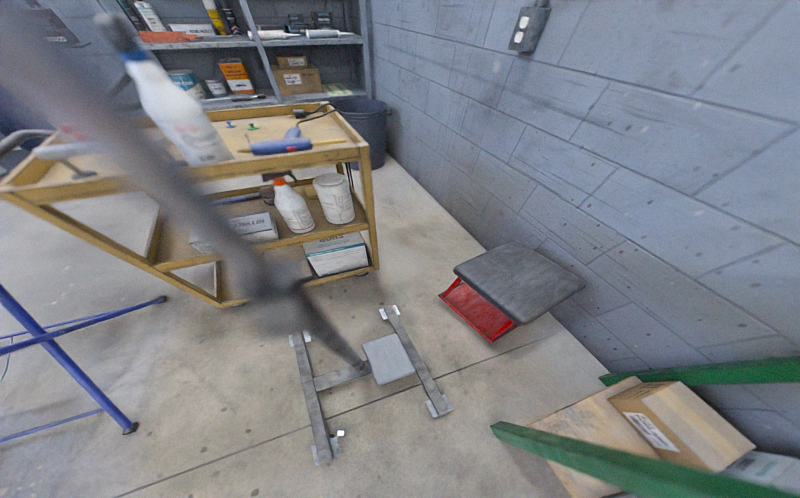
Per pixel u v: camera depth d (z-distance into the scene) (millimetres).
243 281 204
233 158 602
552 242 1051
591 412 791
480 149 1227
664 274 733
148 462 823
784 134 472
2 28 61
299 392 971
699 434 651
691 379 715
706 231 618
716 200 583
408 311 1222
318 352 1078
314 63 2112
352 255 1114
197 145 523
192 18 1687
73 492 772
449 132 1398
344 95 2047
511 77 931
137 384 981
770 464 590
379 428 896
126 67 1785
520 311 799
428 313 1217
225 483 791
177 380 993
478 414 931
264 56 1666
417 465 828
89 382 801
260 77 2077
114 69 1775
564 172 888
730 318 640
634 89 638
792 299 539
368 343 925
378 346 918
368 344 923
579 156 821
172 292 1275
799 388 579
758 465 601
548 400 966
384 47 1682
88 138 84
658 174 659
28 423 889
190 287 892
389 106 1960
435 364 1052
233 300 1063
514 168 1082
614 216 795
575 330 1122
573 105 779
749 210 545
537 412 938
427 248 1521
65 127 81
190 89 1844
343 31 1994
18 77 68
